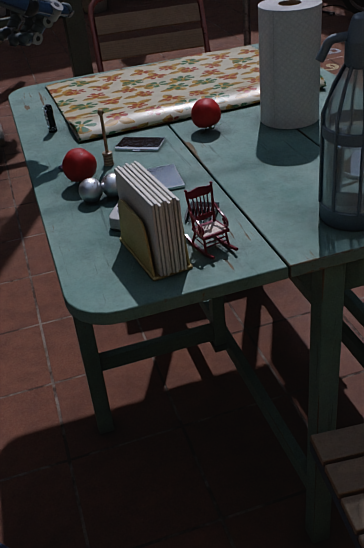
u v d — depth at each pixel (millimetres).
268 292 2155
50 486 1584
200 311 2104
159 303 901
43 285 2311
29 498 1560
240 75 1657
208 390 1805
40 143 1414
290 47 1258
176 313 2106
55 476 1607
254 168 1212
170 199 881
